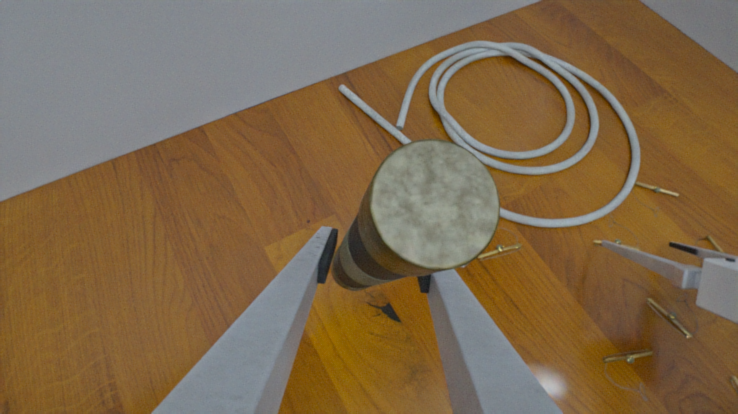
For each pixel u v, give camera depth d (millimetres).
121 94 431
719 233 473
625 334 411
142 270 421
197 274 421
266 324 70
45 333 386
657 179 507
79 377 369
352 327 402
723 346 409
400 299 418
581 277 439
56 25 353
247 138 509
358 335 399
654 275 443
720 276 303
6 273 413
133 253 429
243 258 432
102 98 423
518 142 525
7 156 417
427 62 577
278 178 482
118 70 410
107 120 445
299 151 503
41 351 378
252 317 72
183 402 50
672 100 575
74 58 380
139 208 455
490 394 57
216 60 457
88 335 387
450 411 370
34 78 375
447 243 65
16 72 364
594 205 484
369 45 557
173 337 390
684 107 570
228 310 405
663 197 494
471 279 432
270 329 69
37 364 373
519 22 643
